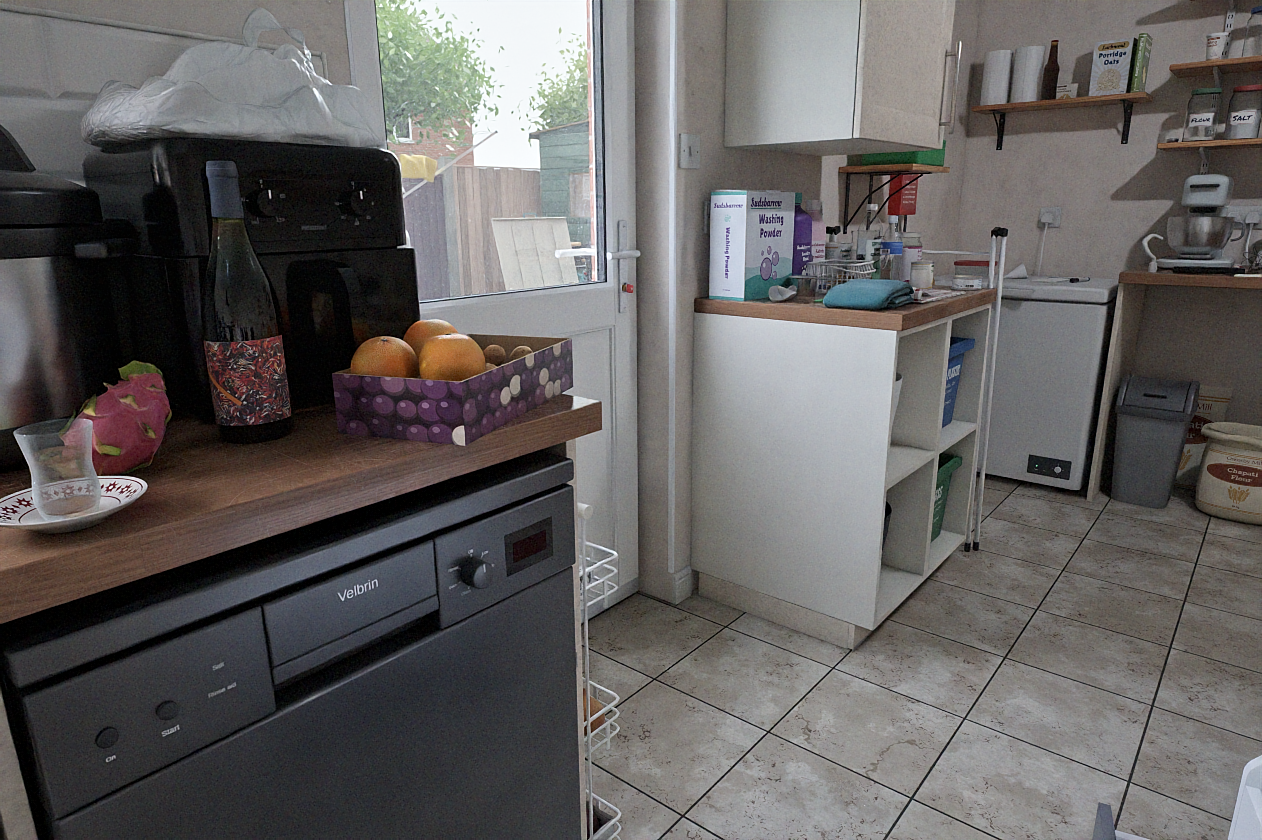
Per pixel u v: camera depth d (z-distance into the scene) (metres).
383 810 0.865
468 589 0.905
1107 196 3.392
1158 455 3.011
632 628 2.230
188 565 0.714
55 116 1.024
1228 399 3.178
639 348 2.247
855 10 1.892
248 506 0.690
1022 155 3.569
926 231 3.493
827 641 2.151
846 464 2.004
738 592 2.315
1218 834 1.483
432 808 0.921
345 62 1.321
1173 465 3.001
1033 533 2.848
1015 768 1.662
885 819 1.527
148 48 1.092
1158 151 3.246
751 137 2.138
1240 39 3.012
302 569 0.739
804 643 2.146
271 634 0.725
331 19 1.291
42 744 0.595
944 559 2.457
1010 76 3.448
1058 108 3.420
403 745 0.872
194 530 0.658
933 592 2.421
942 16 2.242
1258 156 3.049
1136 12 3.199
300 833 0.788
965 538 2.608
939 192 3.540
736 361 2.154
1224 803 1.560
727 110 2.167
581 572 1.229
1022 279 3.365
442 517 0.858
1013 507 3.095
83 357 0.811
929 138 2.300
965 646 2.123
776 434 2.119
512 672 0.990
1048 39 3.413
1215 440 2.935
